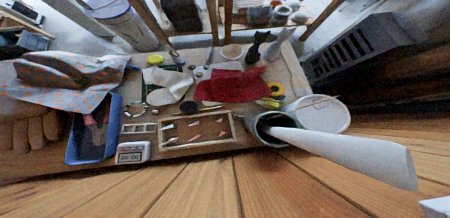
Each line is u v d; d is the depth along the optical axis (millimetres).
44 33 1183
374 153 66
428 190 100
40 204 149
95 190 170
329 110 210
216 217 97
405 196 97
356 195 104
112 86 280
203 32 1063
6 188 218
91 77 284
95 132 246
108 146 239
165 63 329
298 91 301
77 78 278
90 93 260
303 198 107
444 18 332
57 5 926
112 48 1232
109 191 162
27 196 176
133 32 955
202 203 116
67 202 146
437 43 360
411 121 414
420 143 205
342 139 84
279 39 260
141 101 285
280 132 154
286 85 313
